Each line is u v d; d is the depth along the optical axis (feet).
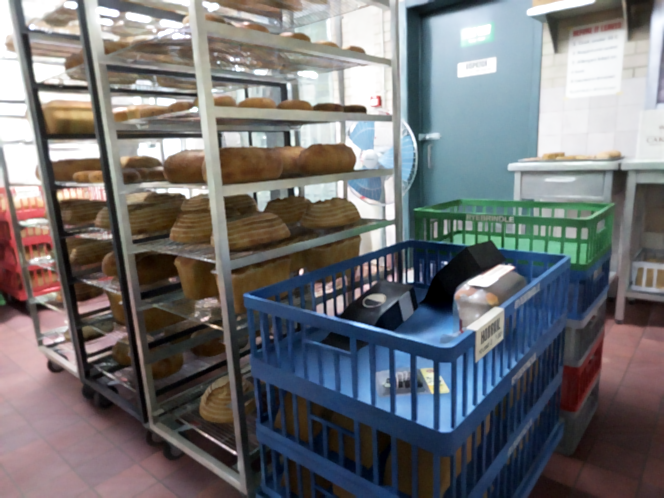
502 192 11.614
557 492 4.504
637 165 7.692
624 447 5.108
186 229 4.549
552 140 10.007
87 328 7.164
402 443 3.106
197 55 3.277
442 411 2.872
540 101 10.008
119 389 6.967
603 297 5.374
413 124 12.380
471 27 11.297
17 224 7.025
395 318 4.055
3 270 11.596
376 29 12.254
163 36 3.710
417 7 11.532
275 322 3.336
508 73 10.954
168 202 7.460
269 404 3.602
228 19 5.186
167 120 4.410
